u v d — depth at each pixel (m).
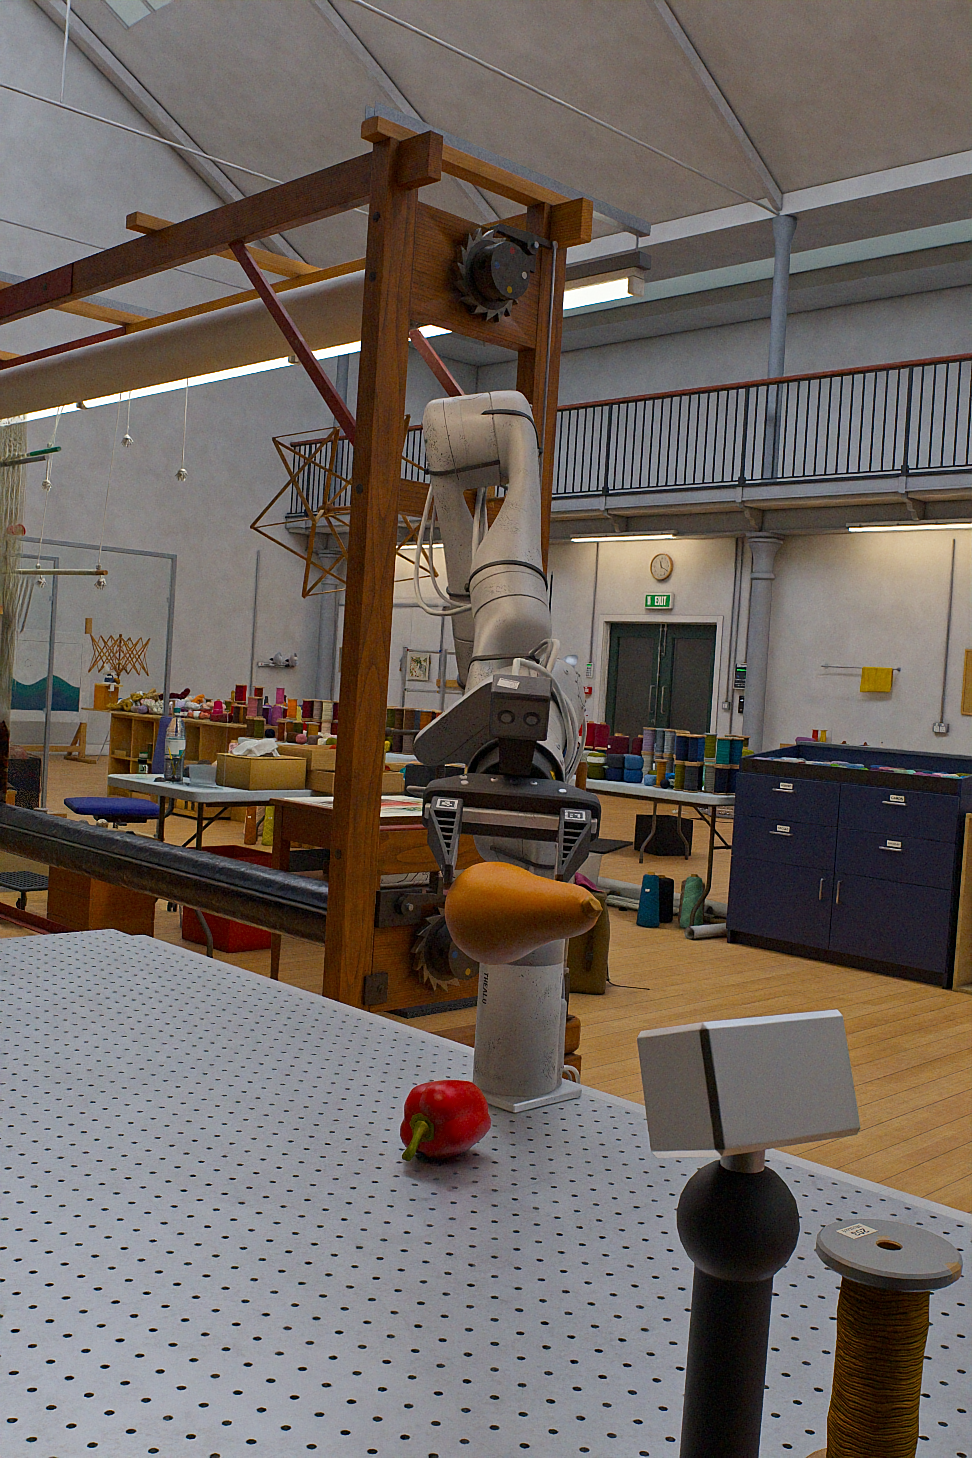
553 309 4.041
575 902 0.833
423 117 15.202
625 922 7.374
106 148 16.962
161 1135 1.291
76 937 2.184
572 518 15.813
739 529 14.283
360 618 3.606
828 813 6.520
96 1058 1.527
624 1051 4.733
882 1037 5.139
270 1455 0.769
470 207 16.233
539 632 1.213
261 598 19.086
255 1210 1.126
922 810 6.173
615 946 6.667
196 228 4.283
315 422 19.539
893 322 16.513
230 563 18.688
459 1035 3.972
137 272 4.538
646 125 13.934
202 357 4.698
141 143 17.298
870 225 14.083
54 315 16.640
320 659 19.306
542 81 13.994
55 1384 0.829
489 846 1.471
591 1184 1.234
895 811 6.269
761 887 6.780
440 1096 1.251
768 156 13.614
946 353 16.010
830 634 13.856
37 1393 0.817
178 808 11.131
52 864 5.401
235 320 4.504
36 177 16.344
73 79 16.581
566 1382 0.874
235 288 18.443
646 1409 0.846
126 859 4.942
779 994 5.794
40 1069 1.471
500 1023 1.456
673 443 18.885
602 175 14.839
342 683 3.653
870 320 16.738
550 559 16.643
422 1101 1.259
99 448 17.193
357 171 3.710
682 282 17.228
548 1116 1.424
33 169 16.310
